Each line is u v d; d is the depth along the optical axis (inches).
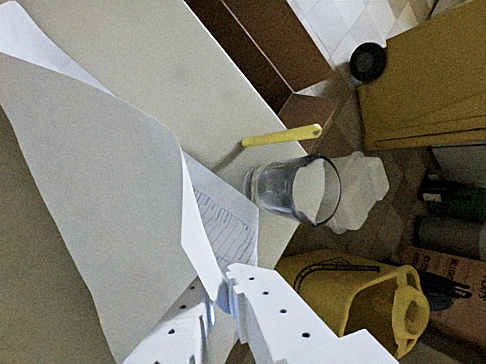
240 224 8.57
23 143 5.16
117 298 5.55
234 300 3.44
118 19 7.56
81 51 7.07
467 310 53.51
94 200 4.97
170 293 5.08
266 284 3.37
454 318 54.05
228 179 9.44
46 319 6.65
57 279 6.77
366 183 39.46
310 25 53.44
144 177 4.30
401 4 72.15
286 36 26.89
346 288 35.28
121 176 4.53
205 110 8.98
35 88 4.33
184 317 2.93
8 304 6.27
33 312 6.51
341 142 58.40
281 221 10.74
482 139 44.21
